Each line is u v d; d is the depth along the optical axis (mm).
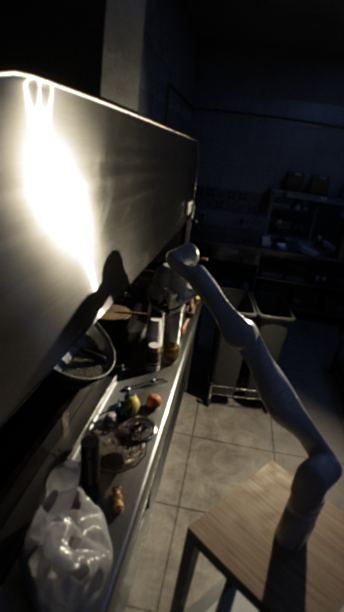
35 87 456
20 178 469
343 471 2361
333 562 925
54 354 671
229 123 4419
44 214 550
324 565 916
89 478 922
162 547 1768
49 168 538
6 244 465
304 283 4481
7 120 414
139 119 936
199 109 4413
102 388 1398
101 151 720
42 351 621
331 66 3955
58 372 1079
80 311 762
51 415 1339
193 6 3129
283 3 2788
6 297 486
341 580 875
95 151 692
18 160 456
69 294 693
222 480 2216
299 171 4497
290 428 920
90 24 737
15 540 804
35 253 544
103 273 862
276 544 971
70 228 649
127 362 1628
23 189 481
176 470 2253
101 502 971
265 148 4462
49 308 621
